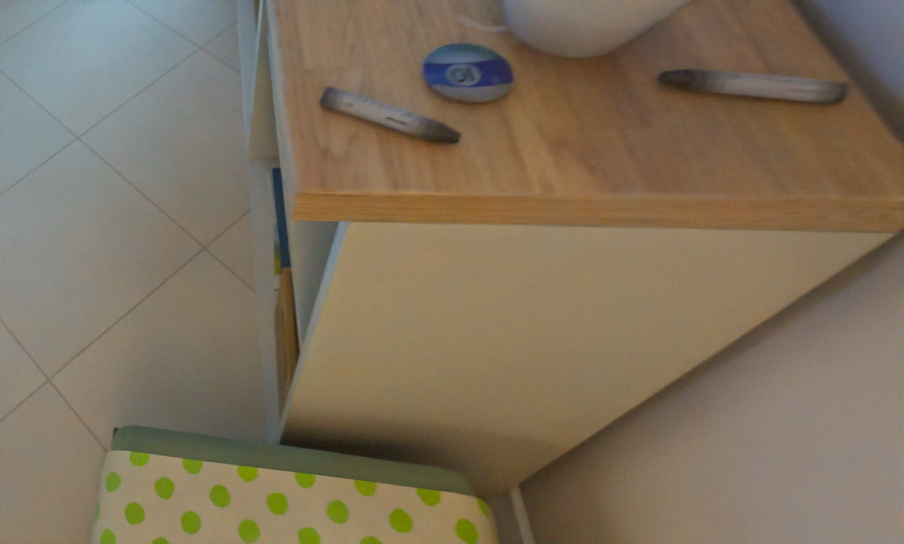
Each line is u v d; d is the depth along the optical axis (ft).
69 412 3.980
